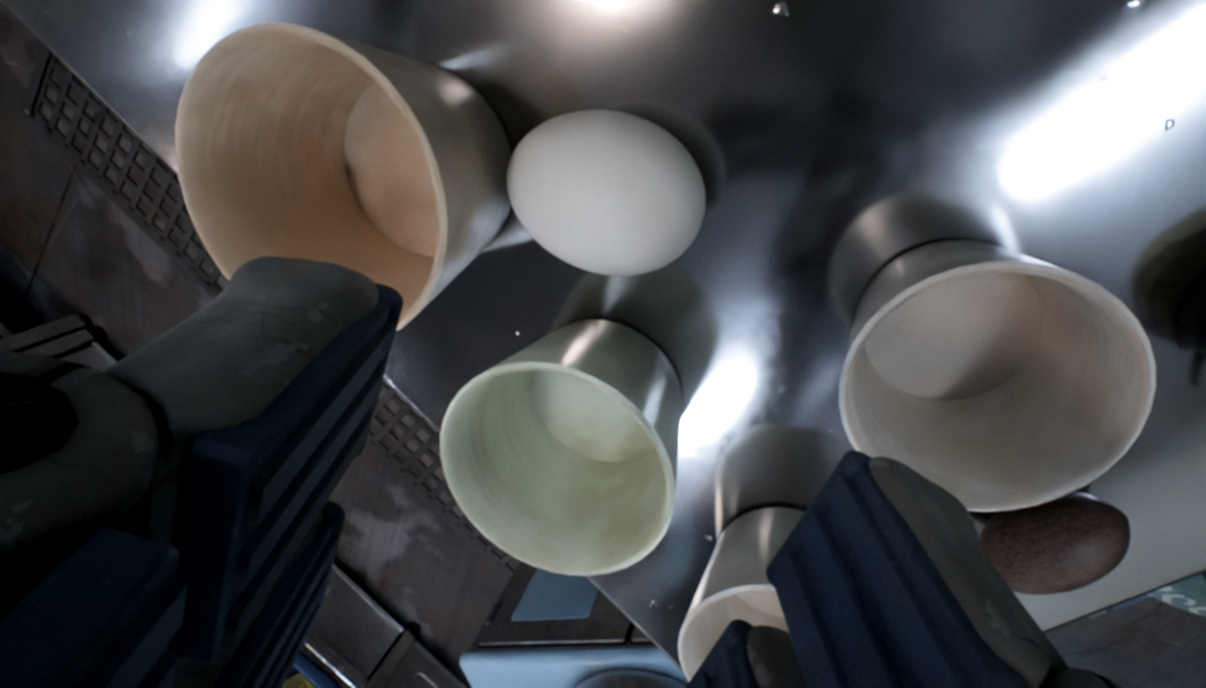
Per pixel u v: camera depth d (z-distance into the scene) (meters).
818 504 0.070
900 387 0.189
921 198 0.171
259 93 0.170
